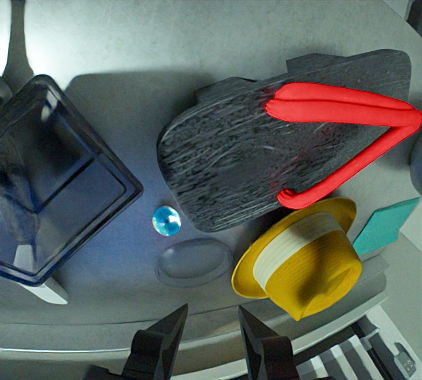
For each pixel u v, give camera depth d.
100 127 0.156
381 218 0.420
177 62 0.144
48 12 0.095
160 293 0.331
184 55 0.142
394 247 0.743
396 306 0.494
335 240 0.264
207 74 0.156
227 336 0.424
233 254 0.313
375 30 0.158
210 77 0.158
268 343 0.104
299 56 0.163
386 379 0.396
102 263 0.250
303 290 0.247
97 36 0.117
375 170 0.301
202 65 0.151
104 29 0.115
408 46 0.176
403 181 0.366
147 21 0.121
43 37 0.104
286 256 0.281
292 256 0.275
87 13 0.105
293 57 0.162
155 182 0.202
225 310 0.441
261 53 0.155
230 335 0.427
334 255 0.247
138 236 0.238
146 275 0.289
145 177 0.196
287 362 0.095
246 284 0.386
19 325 0.300
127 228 0.226
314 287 0.238
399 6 0.235
